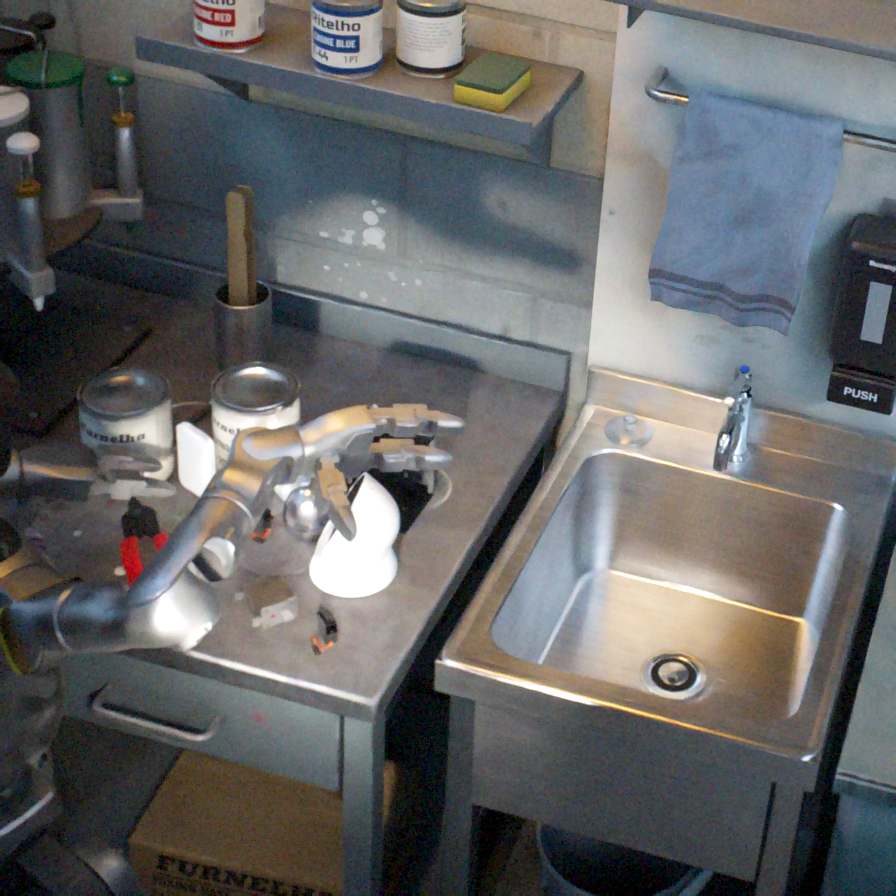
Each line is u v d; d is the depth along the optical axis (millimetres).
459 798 2087
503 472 2255
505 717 1982
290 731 1945
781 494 2317
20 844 1835
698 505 2354
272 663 1908
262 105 2353
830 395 2226
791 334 2318
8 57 2164
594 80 2217
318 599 2005
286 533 2098
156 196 2463
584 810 2023
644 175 2257
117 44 2359
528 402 2398
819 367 2332
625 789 1991
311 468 1727
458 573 2088
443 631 2730
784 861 2009
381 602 2014
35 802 1843
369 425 1731
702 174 2143
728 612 2384
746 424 2330
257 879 2270
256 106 2354
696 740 1921
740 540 2362
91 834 2435
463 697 1975
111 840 2430
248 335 2332
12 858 1831
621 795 1997
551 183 2302
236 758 1988
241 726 1960
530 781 2022
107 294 2498
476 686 1962
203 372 2363
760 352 2342
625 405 2417
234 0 2086
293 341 2454
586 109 2239
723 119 2099
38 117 2110
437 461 1813
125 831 2446
